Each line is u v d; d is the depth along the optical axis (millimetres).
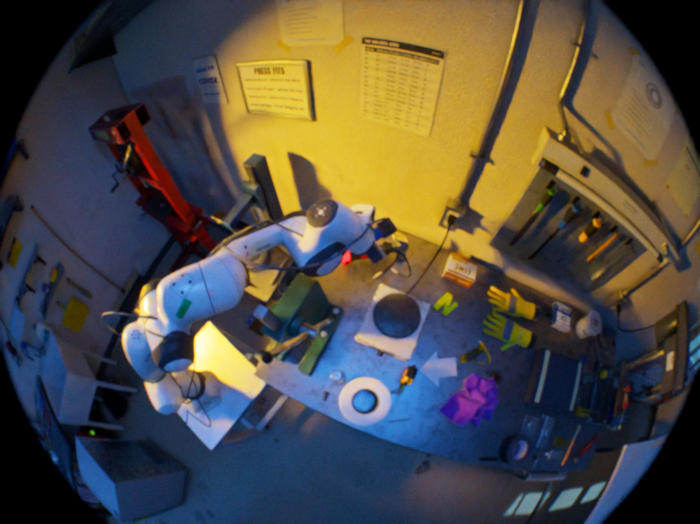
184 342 408
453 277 951
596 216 513
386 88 593
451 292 956
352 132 783
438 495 1148
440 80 505
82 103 633
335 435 1421
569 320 829
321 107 738
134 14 336
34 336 585
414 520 1046
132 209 1522
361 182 971
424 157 745
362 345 864
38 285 674
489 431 683
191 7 417
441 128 630
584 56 223
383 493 1190
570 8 135
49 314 796
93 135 744
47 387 562
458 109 554
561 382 690
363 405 762
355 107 692
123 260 1573
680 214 225
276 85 702
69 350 874
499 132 545
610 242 506
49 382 625
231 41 570
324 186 1087
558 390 676
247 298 1893
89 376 915
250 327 1474
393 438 701
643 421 884
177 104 943
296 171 1078
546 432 621
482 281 976
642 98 159
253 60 633
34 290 627
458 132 614
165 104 967
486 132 548
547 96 381
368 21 428
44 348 686
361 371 820
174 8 405
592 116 331
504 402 732
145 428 1269
